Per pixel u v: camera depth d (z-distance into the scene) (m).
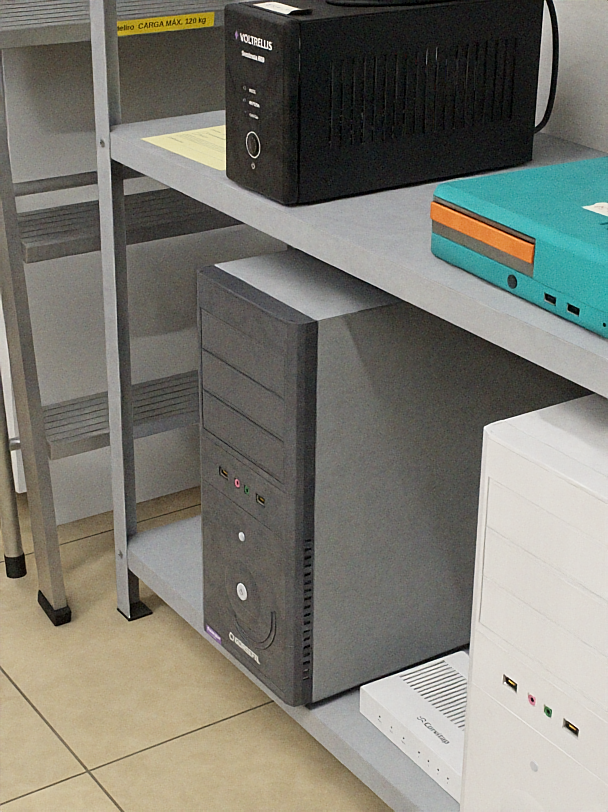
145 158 1.554
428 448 1.480
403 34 1.363
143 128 1.625
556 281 1.105
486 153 1.467
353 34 1.333
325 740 1.505
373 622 1.521
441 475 1.503
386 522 1.483
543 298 1.122
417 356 1.430
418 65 1.384
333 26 1.319
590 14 1.568
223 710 1.686
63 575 1.948
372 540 1.481
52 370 1.979
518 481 1.118
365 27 1.338
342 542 1.459
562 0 1.597
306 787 1.566
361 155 1.384
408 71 1.380
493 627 1.185
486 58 1.428
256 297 1.399
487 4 1.405
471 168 1.463
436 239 1.226
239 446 1.469
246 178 1.401
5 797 1.548
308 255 1.511
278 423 1.396
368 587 1.500
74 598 1.898
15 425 1.979
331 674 1.514
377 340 1.395
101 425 1.815
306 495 1.412
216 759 1.607
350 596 1.490
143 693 1.714
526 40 1.446
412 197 1.400
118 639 1.814
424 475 1.490
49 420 1.809
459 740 1.423
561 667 1.125
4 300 1.748
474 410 1.497
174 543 1.823
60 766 1.594
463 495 1.531
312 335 1.350
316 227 1.316
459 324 1.176
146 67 1.904
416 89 1.394
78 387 2.011
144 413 1.847
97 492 2.086
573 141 1.629
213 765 1.597
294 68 1.311
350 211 1.357
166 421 1.850
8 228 1.700
